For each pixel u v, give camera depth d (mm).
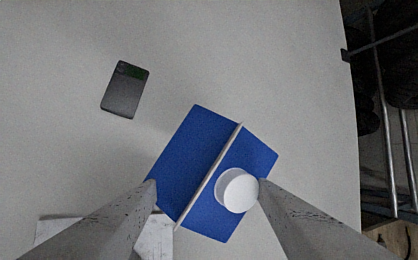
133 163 443
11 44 369
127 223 85
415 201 961
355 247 61
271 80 645
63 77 402
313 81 738
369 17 1017
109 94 417
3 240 329
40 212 354
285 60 687
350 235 67
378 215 1209
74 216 373
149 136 466
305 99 703
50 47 397
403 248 956
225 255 502
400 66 791
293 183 630
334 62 824
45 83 386
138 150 452
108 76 443
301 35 750
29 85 373
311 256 62
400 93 803
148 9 504
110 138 429
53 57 398
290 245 80
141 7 496
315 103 725
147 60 487
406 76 773
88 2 441
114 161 426
